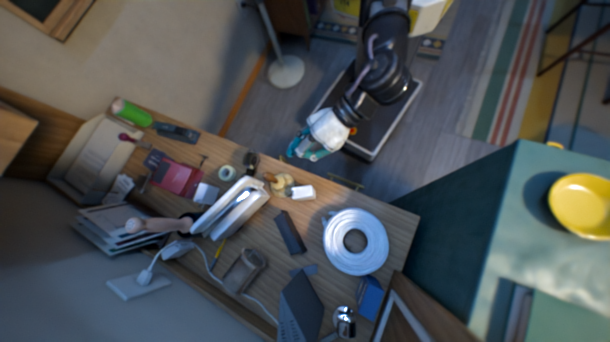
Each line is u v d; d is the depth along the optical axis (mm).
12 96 667
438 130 1346
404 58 337
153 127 774
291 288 415
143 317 414
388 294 493
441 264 397
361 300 431
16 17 643
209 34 1254
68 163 838
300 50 1760
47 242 499
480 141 1275
